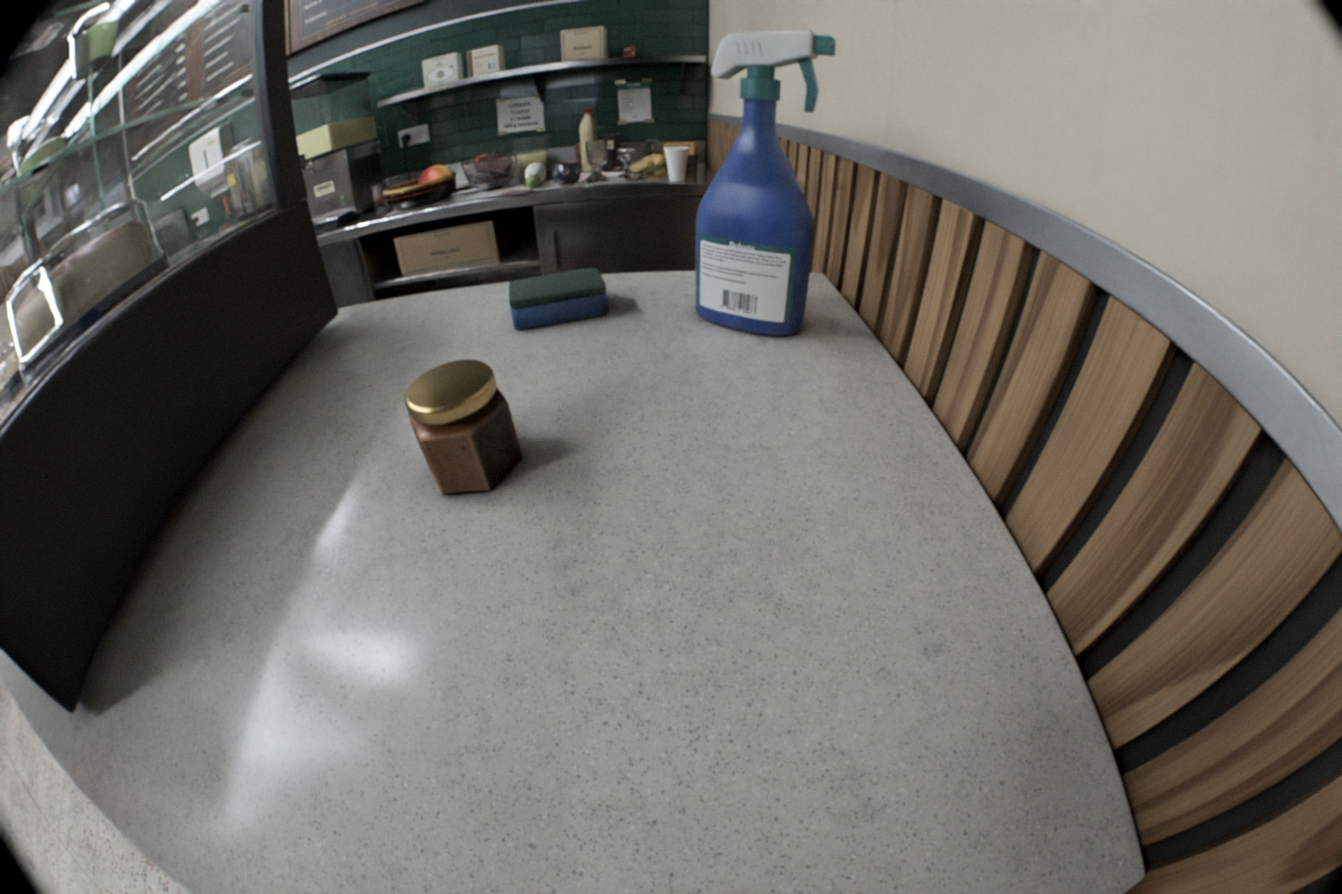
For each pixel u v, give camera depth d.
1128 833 0.104
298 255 0.393
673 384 0.367
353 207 1.429
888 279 0.424
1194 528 0.122
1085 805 0.124
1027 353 0.237
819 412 0.340
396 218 1.327
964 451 0.331
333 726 0.160
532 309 0.433
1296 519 0.068
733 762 0.165
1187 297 0.118
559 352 0.408
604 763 0.164
